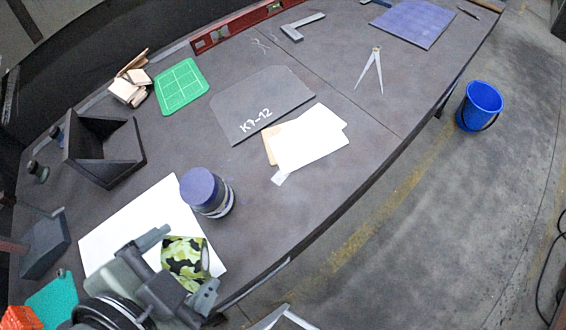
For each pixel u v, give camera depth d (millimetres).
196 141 402
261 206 324
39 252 139
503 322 557
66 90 440
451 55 584
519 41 2156
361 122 438
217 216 292
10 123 273
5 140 318
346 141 405
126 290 84
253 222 306
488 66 1833
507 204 1008
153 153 375
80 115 306
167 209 302
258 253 273
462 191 1100
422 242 932
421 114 449
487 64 1852
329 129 421
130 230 261
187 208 309
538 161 1166
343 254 913
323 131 418
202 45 595
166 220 288
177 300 104
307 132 417
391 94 488
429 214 1029
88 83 502
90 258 199
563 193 974
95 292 70
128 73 492
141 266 116
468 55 587
